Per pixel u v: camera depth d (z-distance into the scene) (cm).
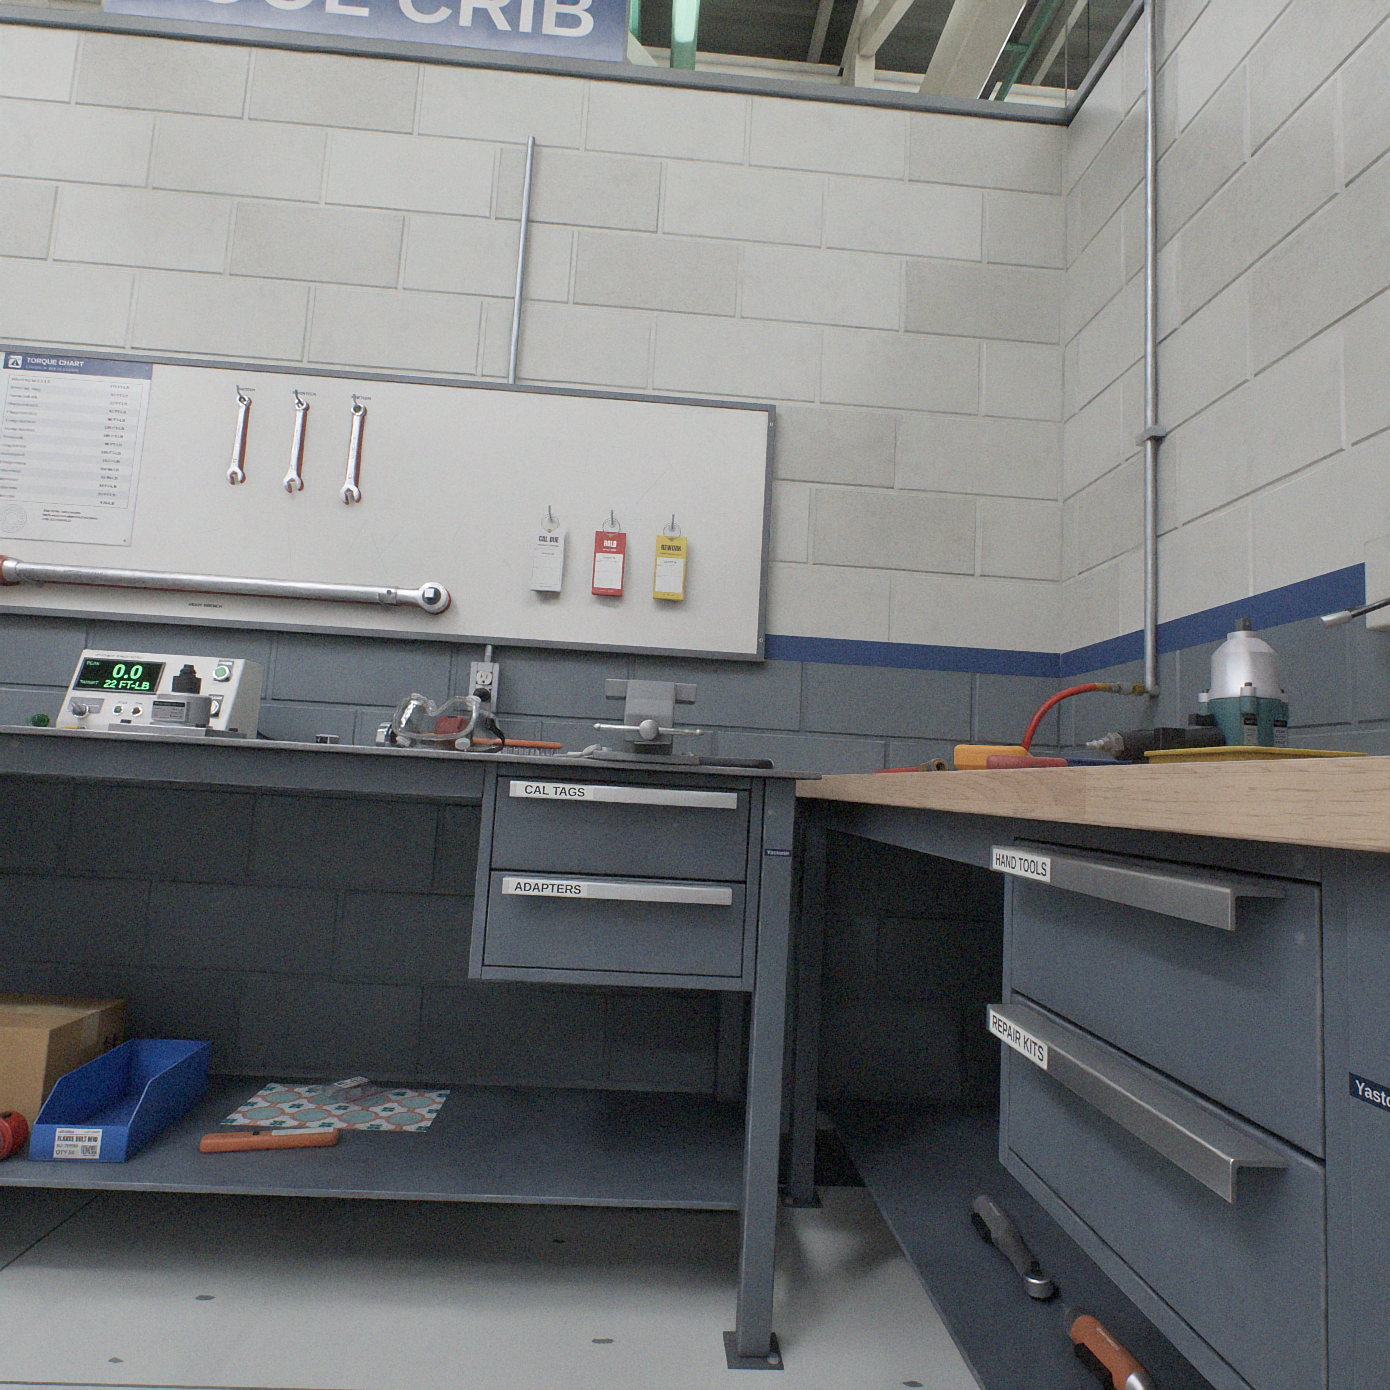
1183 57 177.6
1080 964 74.9
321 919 198.0
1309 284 138.7
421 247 215.2
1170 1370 107.1
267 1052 194.5
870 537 214.5
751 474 211.8
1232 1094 55.2
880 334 220.3
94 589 199.9
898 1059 202.4
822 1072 201.1
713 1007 201.1
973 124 227.2
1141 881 60.6
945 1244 134.7
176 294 210.4
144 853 197.1
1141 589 181.3
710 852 144.0
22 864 195.4
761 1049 140.9
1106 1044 70.6
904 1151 169.3
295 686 202.8
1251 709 98.3
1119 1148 67.3
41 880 195.3
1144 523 176.9
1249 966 54.4
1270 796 47.9
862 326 219.8
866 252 222.3
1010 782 81.7
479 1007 198.1
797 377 217.5
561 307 216.1
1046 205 226.2
